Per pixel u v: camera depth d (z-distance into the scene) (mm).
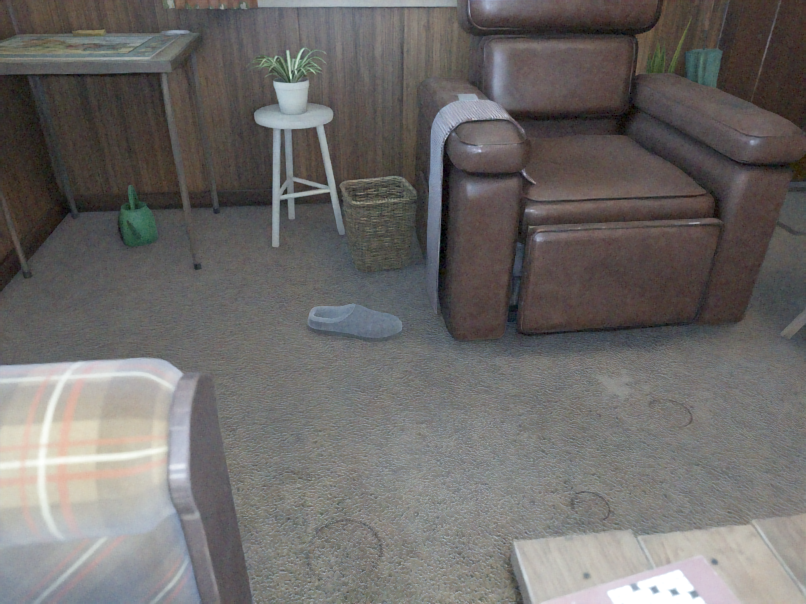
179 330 1798
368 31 2323
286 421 1471
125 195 2514
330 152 2540
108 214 2515
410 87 2447
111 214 2516
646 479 1327
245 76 2350
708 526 1223
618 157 1794
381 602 1078
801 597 659
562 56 1865
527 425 1468
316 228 2418
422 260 2194
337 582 1111
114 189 2508
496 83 1879
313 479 1317
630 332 1813
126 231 2237
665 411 1515
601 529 1215
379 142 2544
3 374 623
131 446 574
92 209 2526
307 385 1588
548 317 1600
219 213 2535
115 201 2521
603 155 1824
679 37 2478
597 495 1286
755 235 1593
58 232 2363
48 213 2343
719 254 1618
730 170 1540
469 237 1494
